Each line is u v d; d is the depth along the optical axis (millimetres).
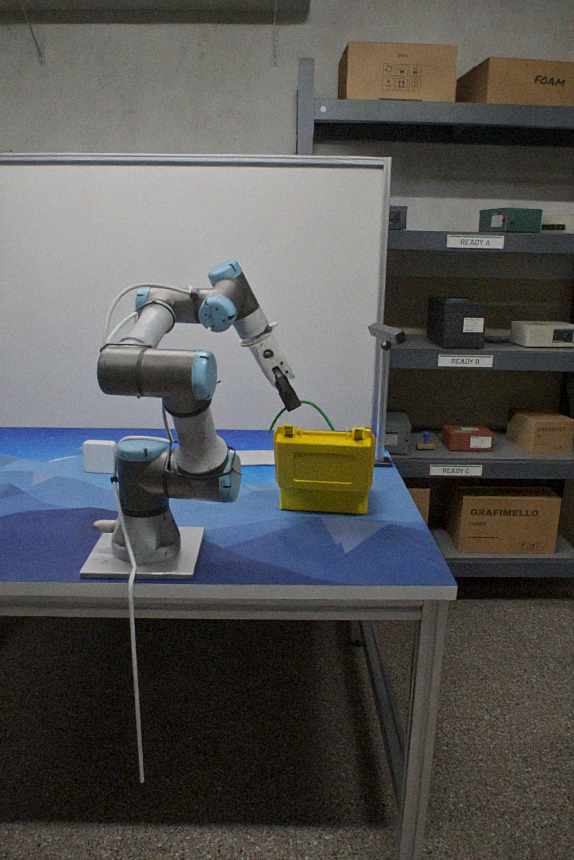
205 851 1452
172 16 2288
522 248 2080
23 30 2297
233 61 2328
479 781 1659
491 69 1977
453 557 2401
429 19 2290
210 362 983
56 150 2406
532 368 2183
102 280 1954
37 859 1418
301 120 1977
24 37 2303
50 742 1768
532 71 1988
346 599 1148
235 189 1890
